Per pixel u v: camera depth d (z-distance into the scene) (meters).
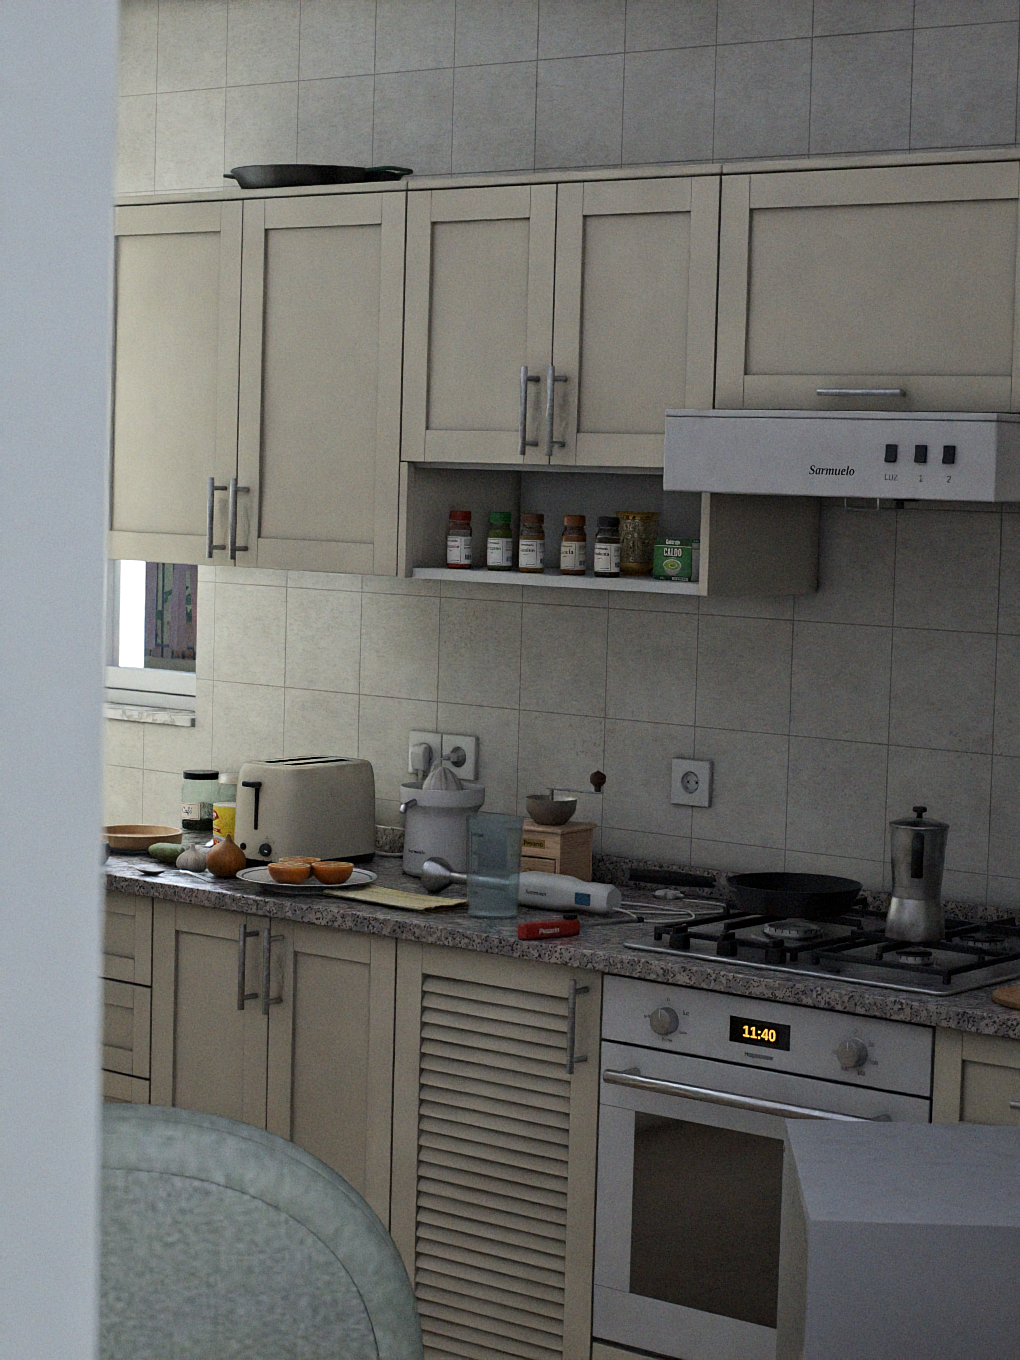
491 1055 4.653
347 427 5.137
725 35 4.983
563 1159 4.561
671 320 4.682
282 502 5.244
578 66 5.187
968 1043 4.085
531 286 4.851
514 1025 4.623
